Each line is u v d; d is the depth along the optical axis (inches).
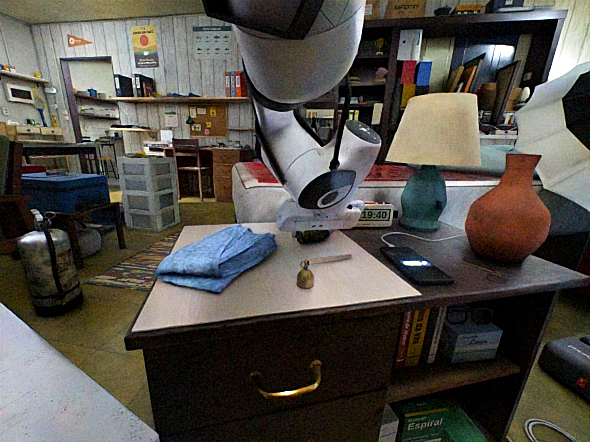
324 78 8.39
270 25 6.81
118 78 148.45
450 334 24.59
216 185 141.85
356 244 24.86
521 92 114.51
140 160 87.34
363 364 17.53
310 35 7.02
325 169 15.17
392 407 29.97
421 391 21.78
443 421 25.38
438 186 28.41
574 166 38.95
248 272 18.80
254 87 10.88
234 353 14.77
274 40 7.15
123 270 65.78
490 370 23.95
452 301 17.07
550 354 38.27
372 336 16.99
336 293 16.48
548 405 34.33
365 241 26.07
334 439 19.02
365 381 18.05
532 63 114.77
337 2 6.52
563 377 36.86
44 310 47.27
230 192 141.36
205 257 18.13
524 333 23.95
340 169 15.71
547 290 19.18
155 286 16.61
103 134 218.11
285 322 14.34
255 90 10.88
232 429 16.36
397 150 28.20
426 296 16.68
